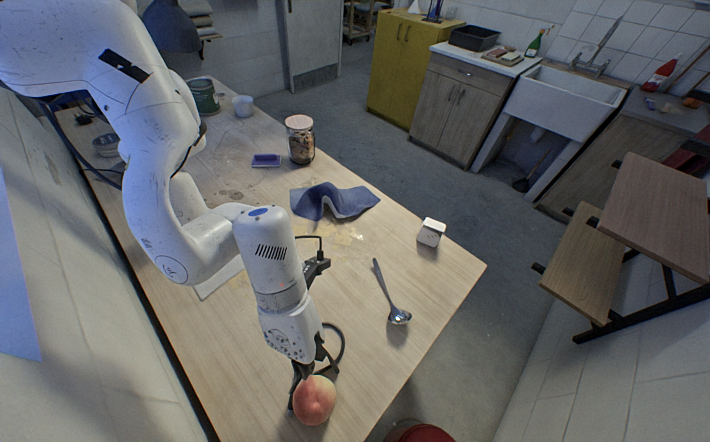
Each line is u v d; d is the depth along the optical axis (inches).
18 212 15.28
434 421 46.71
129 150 11.37
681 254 28.62
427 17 86.94
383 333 24.05
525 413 42.56
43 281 13.22
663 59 64.24
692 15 58.22
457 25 87.18
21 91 9.66
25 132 26.47
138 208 10.60
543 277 39.05
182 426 16.82
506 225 79.60
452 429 46.10
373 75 109.05
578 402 34.30
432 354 54.06
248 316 24.36
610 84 70.30
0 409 7.48
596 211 49.57
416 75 95.40
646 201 34.37
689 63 61.79
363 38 205.53
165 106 11.32
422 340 23.84
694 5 57.53
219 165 38.71
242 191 35.33
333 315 24.88
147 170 10.70
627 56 68.16
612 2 65.38
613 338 36.84
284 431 19.07
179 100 12.05
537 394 43.30
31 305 11.33
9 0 8.62
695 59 60.29
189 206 26.22
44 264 14.29
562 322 52.69
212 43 100.13
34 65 9.20
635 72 68.58
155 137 11.14
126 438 11.43
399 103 106.92
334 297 26.08
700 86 62.34
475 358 54.04
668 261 27.95
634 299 38.64
